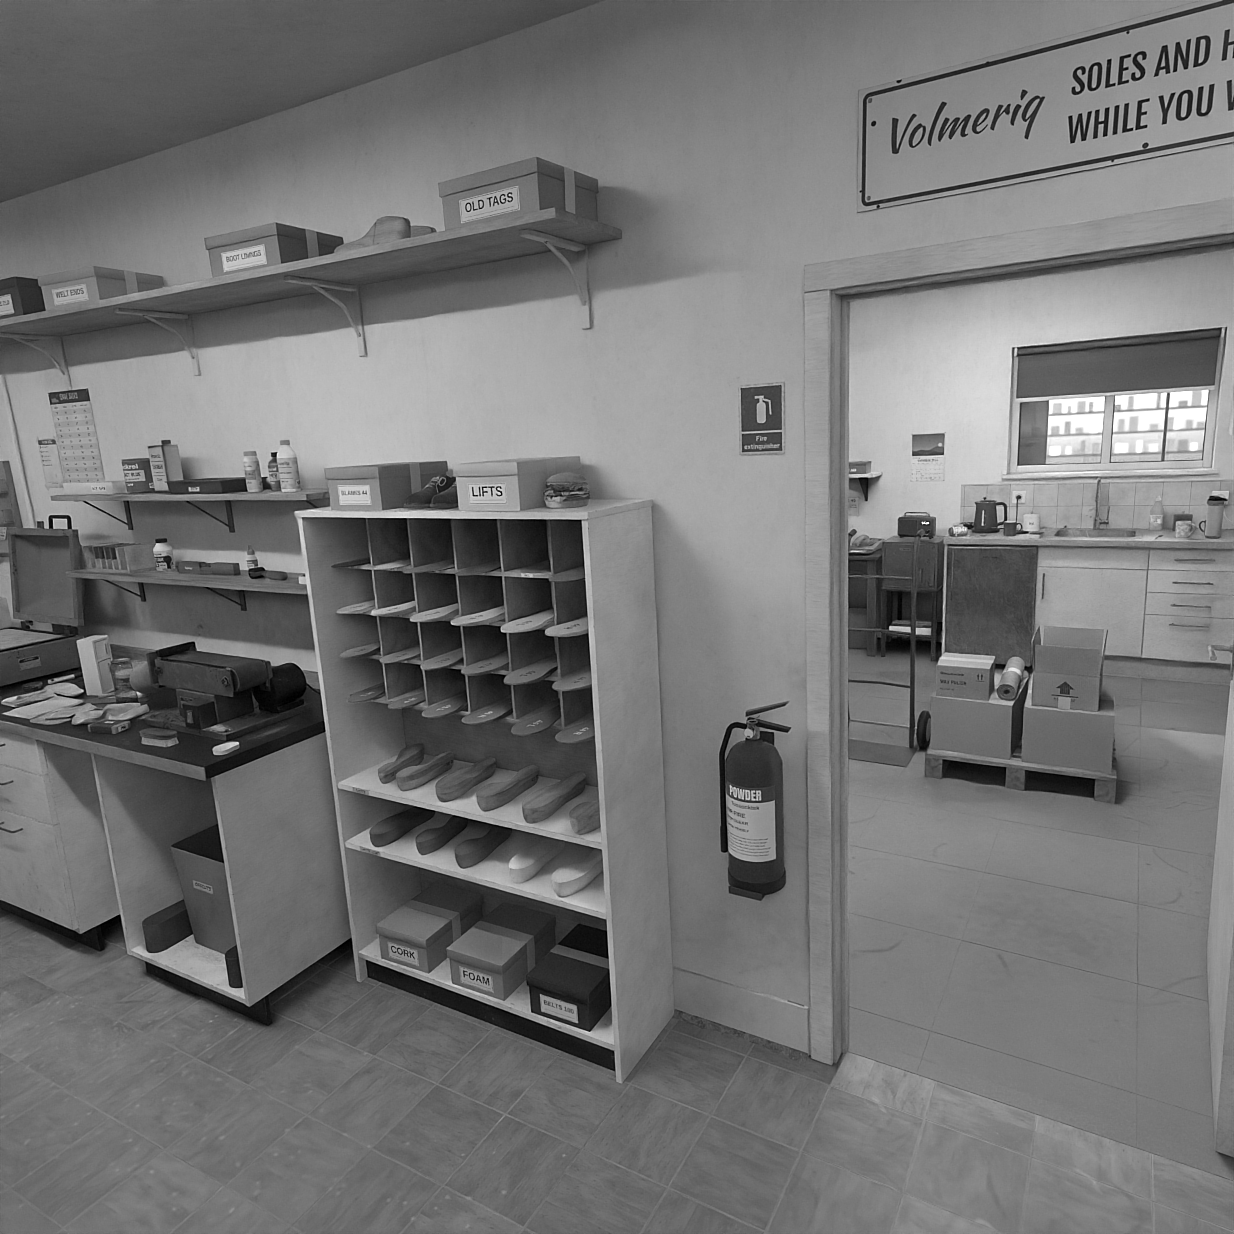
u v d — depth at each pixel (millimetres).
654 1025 2522
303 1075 2474
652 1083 2366
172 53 2293
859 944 2934
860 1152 2117
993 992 2666
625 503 2219
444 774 2754
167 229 3087
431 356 2610
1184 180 1630
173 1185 2141
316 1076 2467
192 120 2752
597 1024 2447
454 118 2397
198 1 2038
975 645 5973
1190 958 2790
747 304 2089
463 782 2569
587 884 2416
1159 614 5424
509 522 2341
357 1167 2155
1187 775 4129
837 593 2151
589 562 2071
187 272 3082
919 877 3336
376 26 2189
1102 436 6009
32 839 3081
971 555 5865
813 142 1940
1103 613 5577
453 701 2587
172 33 2186
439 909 2855
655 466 2304
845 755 2260
